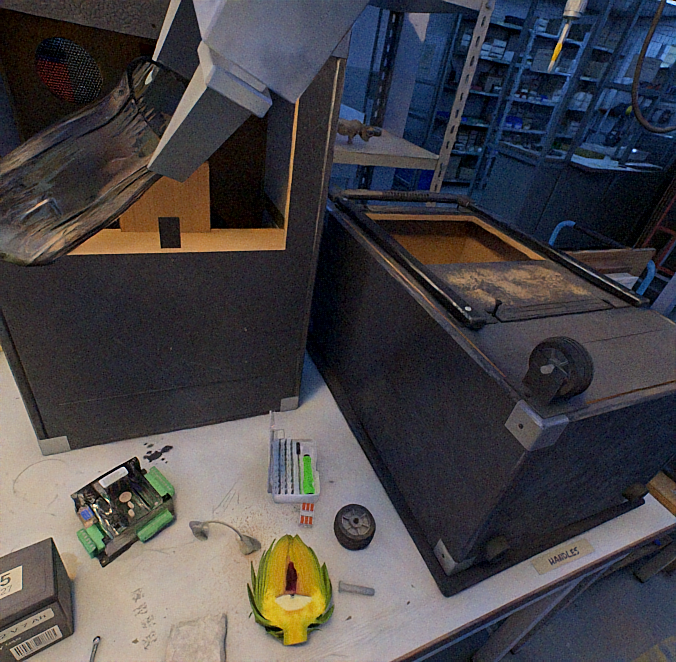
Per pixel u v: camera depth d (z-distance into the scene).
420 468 0.588
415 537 0.593
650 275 1.681
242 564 0.535
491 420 0.448
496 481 0.450
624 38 3.073
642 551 1.311
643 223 4.618
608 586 1.421
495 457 0.448
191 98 0.223
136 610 0.478
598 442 0.471
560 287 0.668
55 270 0.473
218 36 0.185
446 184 6.000
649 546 1.330
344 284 0.767
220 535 0.562
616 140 5.655
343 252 0.758
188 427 0.696
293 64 0.205
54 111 0.599
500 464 0.442
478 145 6.164
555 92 5.873
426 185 5.484
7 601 0.391
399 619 0.512
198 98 0.215
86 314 0.516
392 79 1.383
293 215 0.547
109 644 0.450
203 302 0.570
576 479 0.521
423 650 0.493
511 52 5.526
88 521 0.526
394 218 0.848
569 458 0.464
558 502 0.551
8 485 0.573
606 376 0.474
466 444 0.491
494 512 0.472
